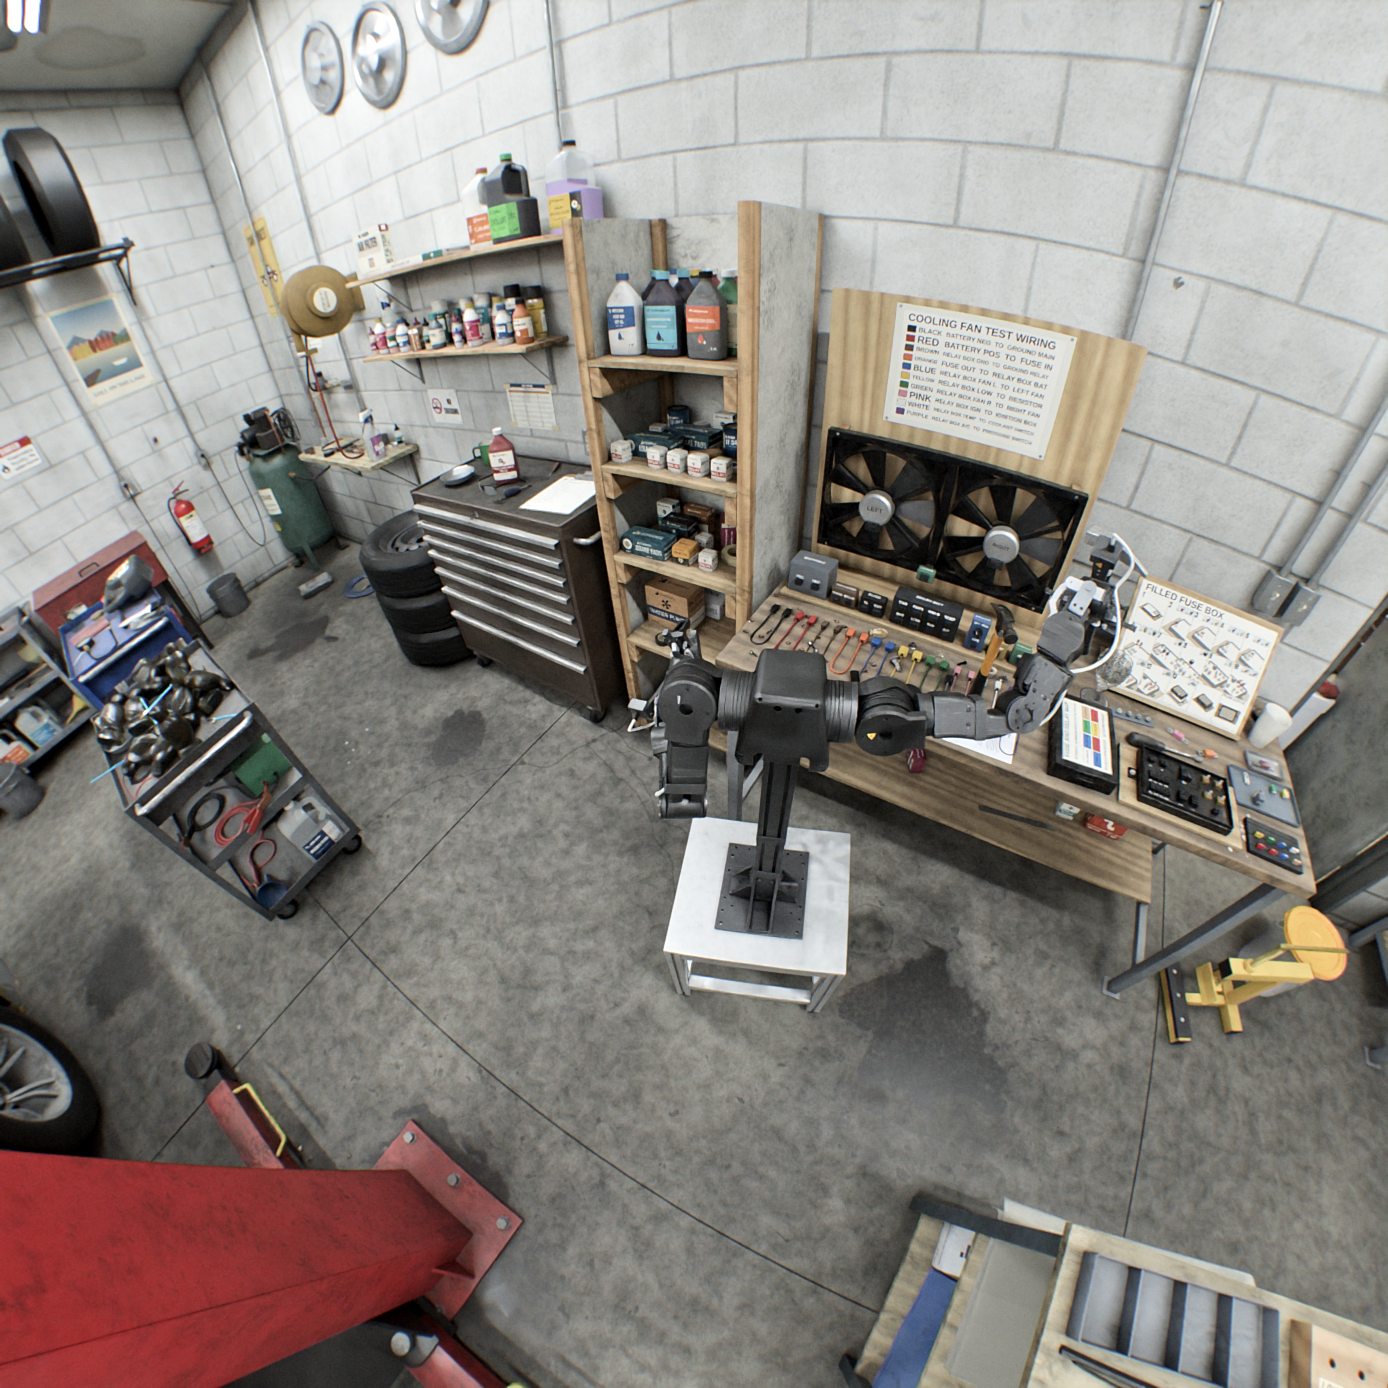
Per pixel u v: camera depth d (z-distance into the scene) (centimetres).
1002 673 131.8
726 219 121.2
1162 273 81.3
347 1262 60.3
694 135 108.1
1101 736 109.4
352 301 203.3
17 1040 94.1
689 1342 85.5
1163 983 142.6
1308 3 38.1
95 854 175.0
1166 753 110.4
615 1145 122.8
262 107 148.0
